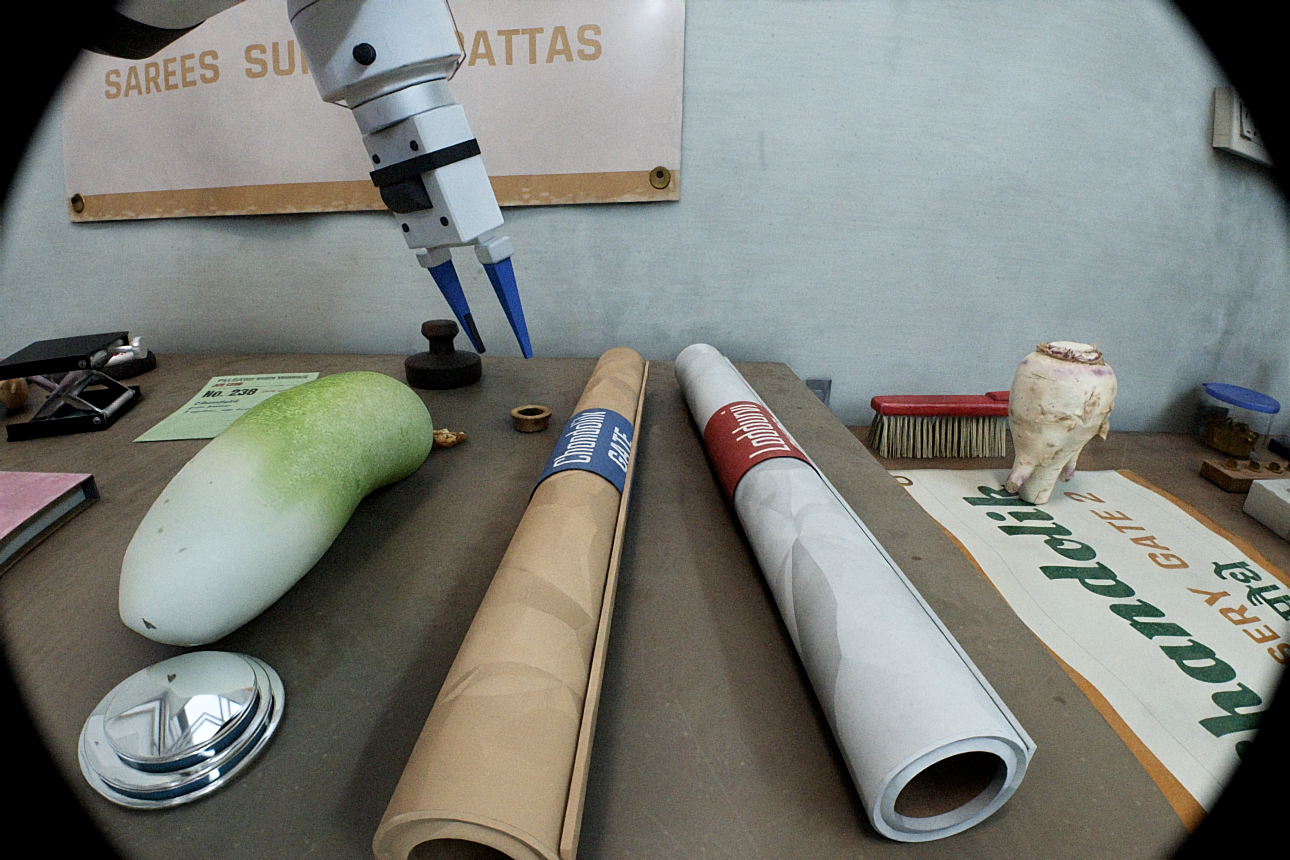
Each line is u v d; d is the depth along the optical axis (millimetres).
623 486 295
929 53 582
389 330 679
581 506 252
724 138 612
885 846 159
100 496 331
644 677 223
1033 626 367
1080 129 609
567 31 561
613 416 359
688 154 618
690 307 678
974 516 508
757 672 226
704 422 403
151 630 196
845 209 641
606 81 580
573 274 661
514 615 184
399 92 316
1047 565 432
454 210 348
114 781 150
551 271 659
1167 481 586
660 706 210
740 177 627
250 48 551
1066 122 606
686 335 689
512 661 165
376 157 358
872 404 637
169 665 195
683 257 657
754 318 684
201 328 670
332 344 683
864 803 155
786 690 218
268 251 641
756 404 386
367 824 160
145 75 555
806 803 173
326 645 230
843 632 190
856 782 160
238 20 539
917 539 322
